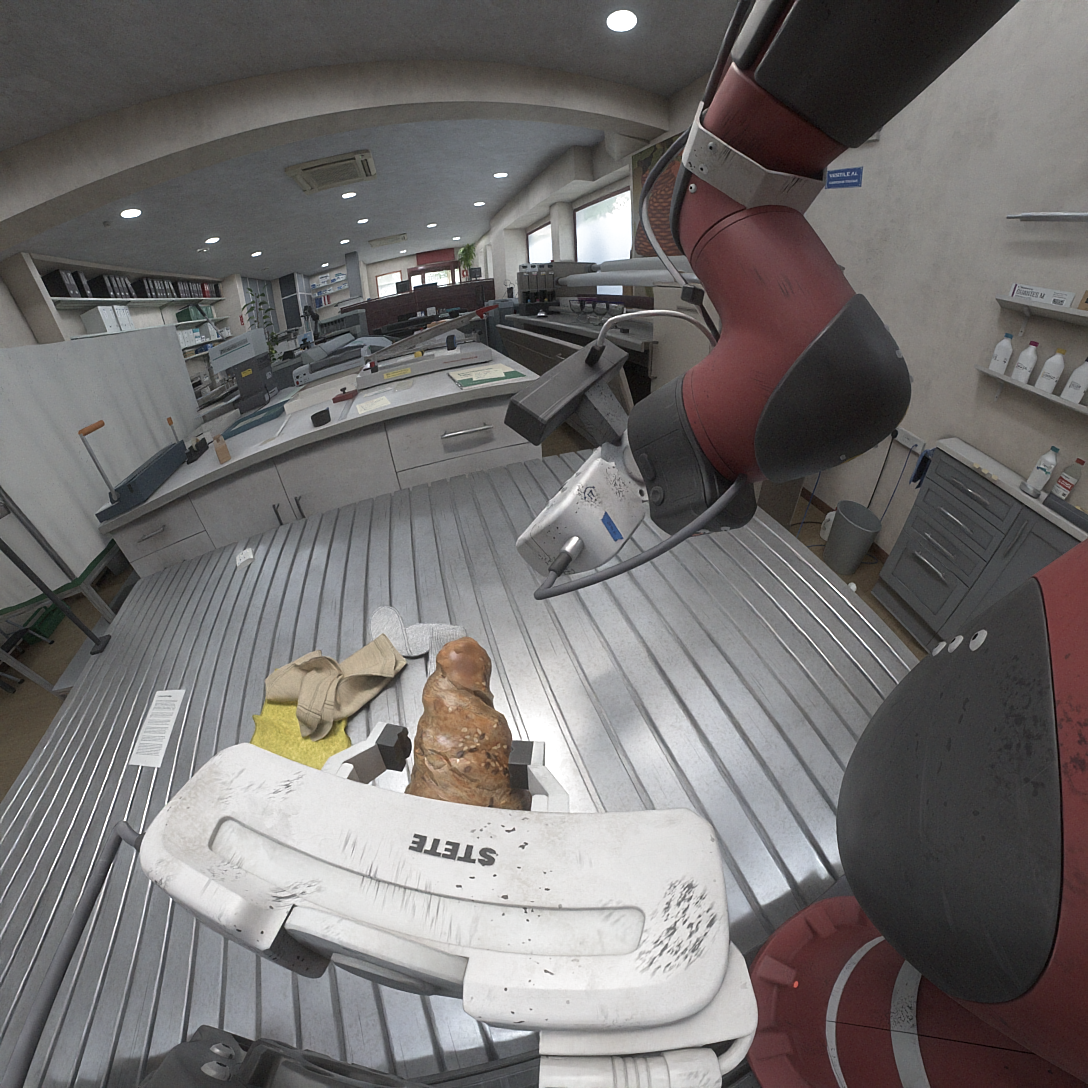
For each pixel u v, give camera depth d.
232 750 0.100
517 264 6.325
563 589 0.216
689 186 0.127
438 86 1.120
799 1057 0.084
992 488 0.734
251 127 0.863
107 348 0.682
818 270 0.113
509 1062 0.126
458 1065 0.124
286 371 2.263
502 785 0.144
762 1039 0.107
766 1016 0.123
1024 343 0.583
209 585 0.674
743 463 0.188
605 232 3.638
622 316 0.220
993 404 0.800
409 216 4.803
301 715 0.396
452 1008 0.170
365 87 0.975
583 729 0.452
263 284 5.716
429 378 1.262
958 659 0.053
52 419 0.488
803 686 0.462
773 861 0.278
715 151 0.097
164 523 0.834
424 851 0.084
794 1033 0.098
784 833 0.302
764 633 0.549
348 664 0.513
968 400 0.914
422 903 0.068
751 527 0.772
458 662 0.167
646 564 0.693
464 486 0.946
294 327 7.287
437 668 0.171
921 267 0.852
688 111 1.422
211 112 0.692
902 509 1.478
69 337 1.337
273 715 0.436
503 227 5.660
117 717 0.354
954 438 0.997
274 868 0.063
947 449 0.885
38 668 0.963
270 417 1.173
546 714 0.471
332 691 0.445
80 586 0.617
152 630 0.542
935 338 0.959
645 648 0.562
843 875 0.214
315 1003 0.146
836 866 0.248
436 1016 0.161
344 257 6.779
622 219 3.220
